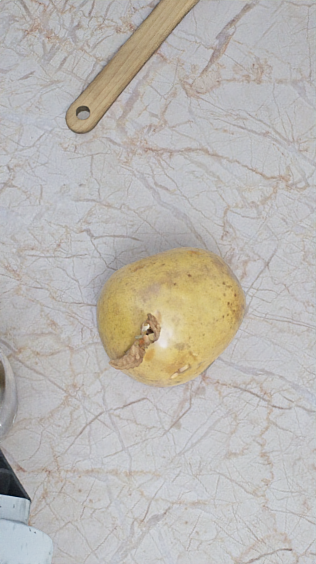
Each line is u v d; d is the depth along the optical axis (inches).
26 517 15.38
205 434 22.38
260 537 21.93
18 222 23.40
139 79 24.02
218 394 22.55
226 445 22.33
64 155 23.69
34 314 22.98
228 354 22.72
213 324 20.73
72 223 23.37
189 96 23.92
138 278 20.85
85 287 23.07
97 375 22.68
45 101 23.96
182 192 23.46
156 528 22.01
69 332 22.88
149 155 23.65
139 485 22.19
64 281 23.11
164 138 23.73
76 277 23.12
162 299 20.52
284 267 23.08
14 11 24.43
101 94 23.59
